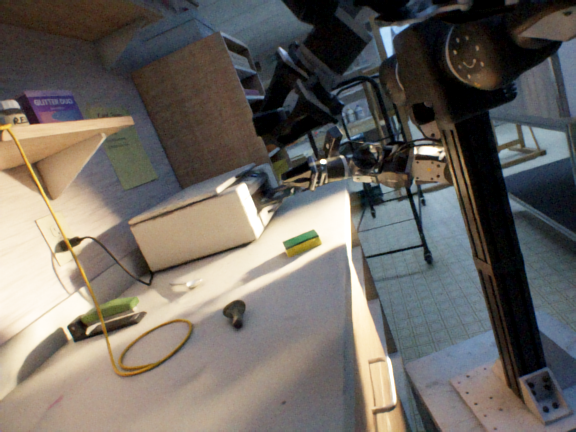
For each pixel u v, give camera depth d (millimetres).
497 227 647
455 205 3188
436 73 550
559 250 2014
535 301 1710
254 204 1138
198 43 1363
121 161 1217
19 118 691
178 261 1060
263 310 614
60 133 671
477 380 835
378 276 2505
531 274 1910
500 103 558
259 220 1062
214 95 1410
